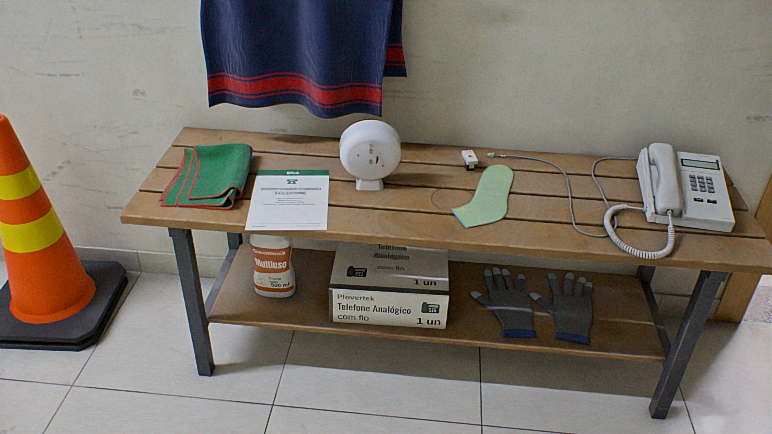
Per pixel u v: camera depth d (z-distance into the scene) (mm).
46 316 1585
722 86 1371
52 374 1515
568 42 1351
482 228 1247
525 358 1590
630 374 1558
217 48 1356
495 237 1225
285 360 1567
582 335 1434
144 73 1482
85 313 1615
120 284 1724
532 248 1205
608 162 1457
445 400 1483
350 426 1420
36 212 1483
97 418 1421
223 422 1421
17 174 1429
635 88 1391
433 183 1370
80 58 1477
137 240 1759
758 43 1315
